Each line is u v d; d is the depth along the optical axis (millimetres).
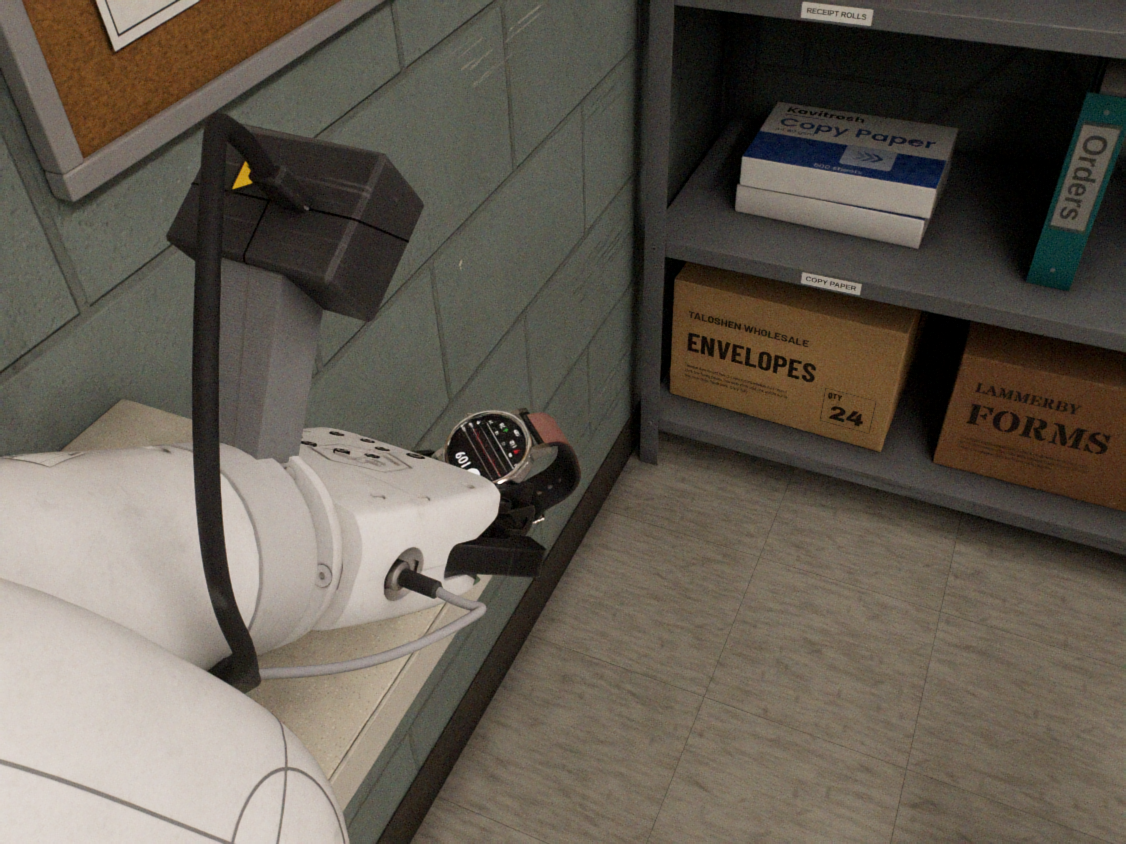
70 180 616
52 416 670
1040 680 1601
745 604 1725
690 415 1903
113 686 200
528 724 1568
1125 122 1338
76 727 189
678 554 1811
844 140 1663
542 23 1180
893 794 1469
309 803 237
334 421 983
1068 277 1497
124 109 646
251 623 317
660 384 1974
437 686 1392
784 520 1863
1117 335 1437
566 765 1516
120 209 678
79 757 187
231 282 330
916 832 1427
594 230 1508
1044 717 1554
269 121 791
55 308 650
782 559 1795
